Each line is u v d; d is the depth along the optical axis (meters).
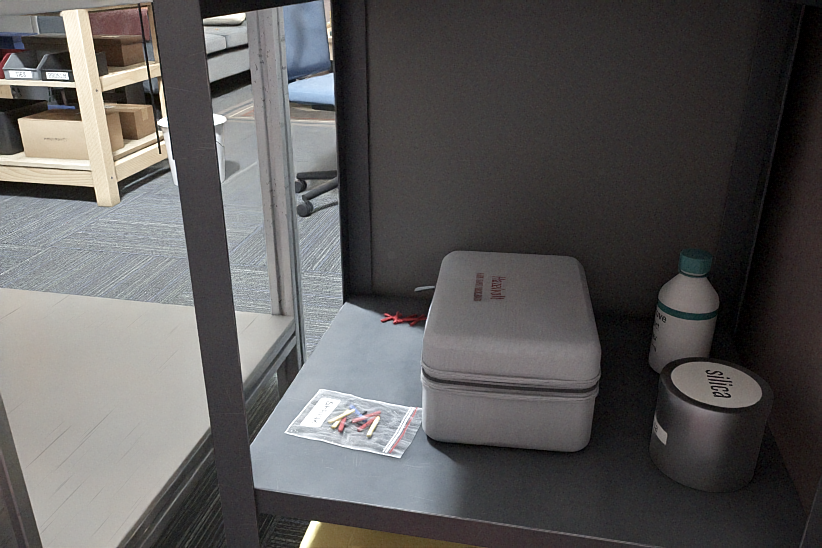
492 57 0.807
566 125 0.820
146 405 1.118
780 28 0.731
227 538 0.626
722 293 0.854
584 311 0.654
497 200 0.872
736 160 0.790
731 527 0.560
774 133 0.749
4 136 2.808
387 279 0.946
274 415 0.696
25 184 3.030
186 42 0.454
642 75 0.782
